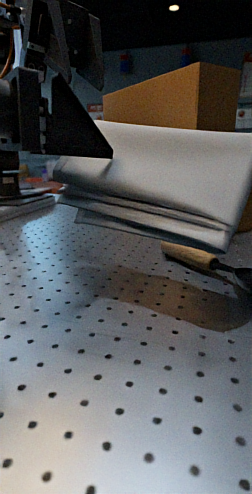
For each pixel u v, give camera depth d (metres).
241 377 0.220
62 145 0.300
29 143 0.276
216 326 0.284
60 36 0.369
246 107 4.558
